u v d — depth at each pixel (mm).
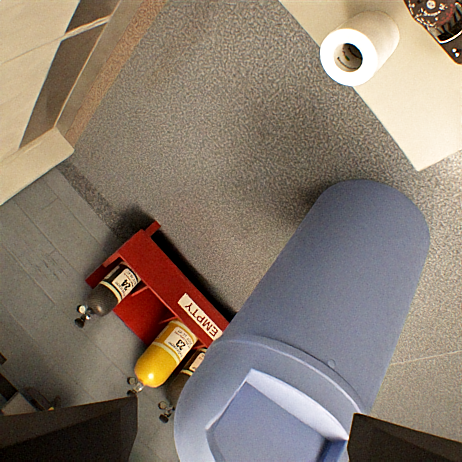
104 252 2285
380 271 1164
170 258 2383
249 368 932
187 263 2324
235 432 896
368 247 1206
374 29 295
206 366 1009
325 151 1480
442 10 285
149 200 2175
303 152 1531
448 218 1364
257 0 1274
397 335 1154
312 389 895
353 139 1394
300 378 906
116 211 2399
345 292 1085
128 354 2153
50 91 1767
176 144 1842
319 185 1578
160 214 2194
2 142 1812
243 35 1376
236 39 1398
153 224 2226
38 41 1316
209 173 1841
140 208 2257
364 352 1006
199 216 2041
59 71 1661
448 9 281
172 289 2142
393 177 1394
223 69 1497
